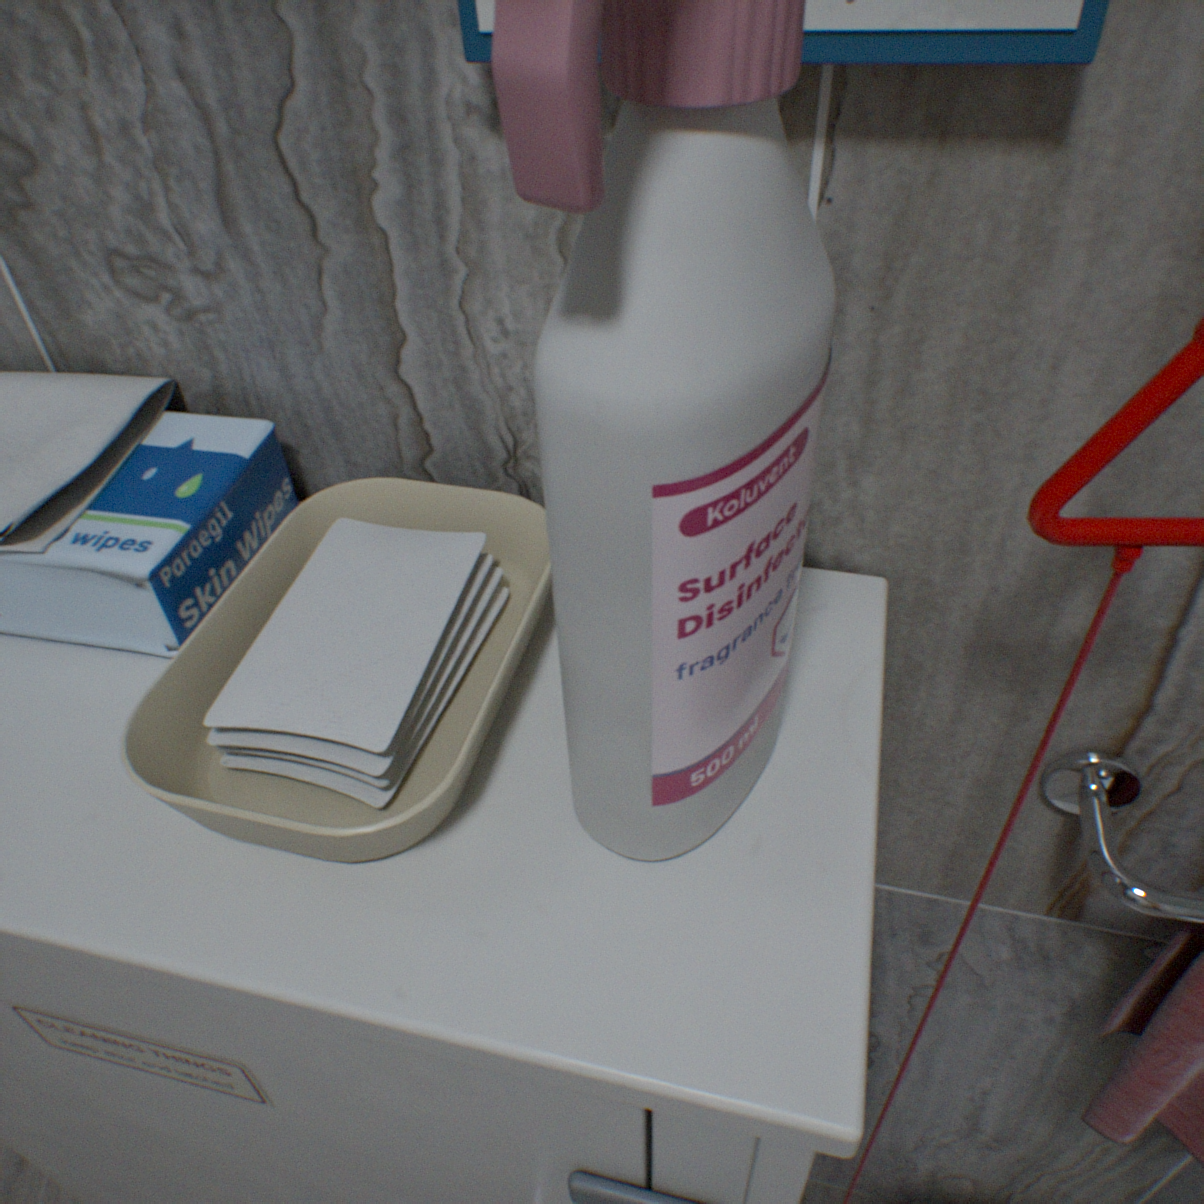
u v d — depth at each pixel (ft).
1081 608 1.157
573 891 0.876
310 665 0.960
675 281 0.548
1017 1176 2.286
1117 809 1.337
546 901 0.870
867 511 1.139
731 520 0.645
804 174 0.905
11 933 0.874
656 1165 0.982
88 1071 1.287
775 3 0.491
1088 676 1.224
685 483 0.600
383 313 1.120
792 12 0.505
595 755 0.809
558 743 1.004
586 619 0.703
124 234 1.135
